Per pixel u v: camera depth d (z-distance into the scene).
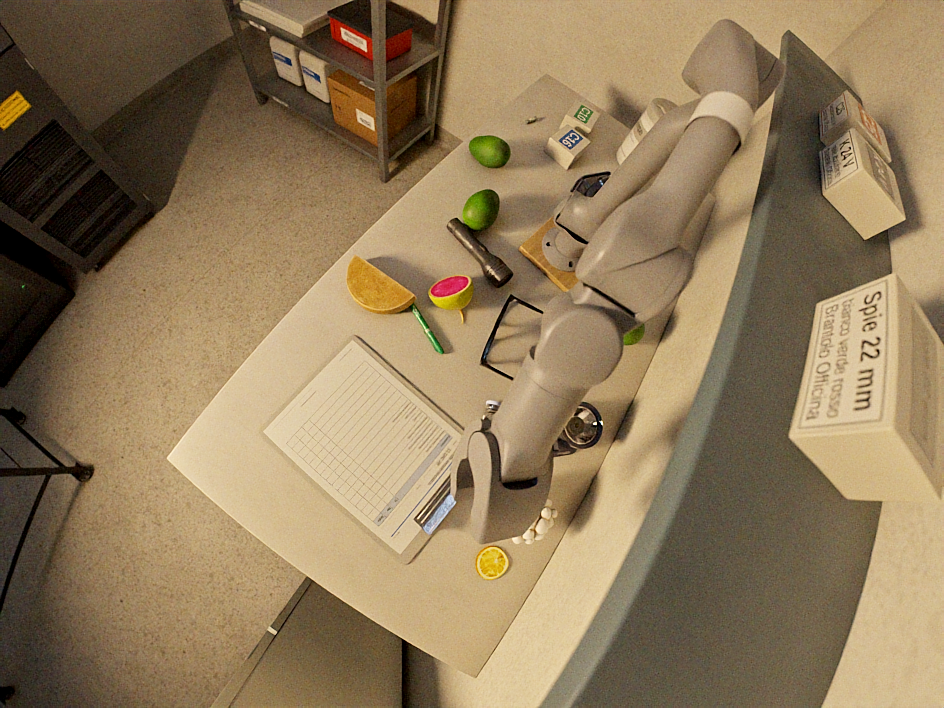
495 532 0.331
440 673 0.568
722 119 0.199
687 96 0.970
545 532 0.506
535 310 0.625
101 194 1.136
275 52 1.420
